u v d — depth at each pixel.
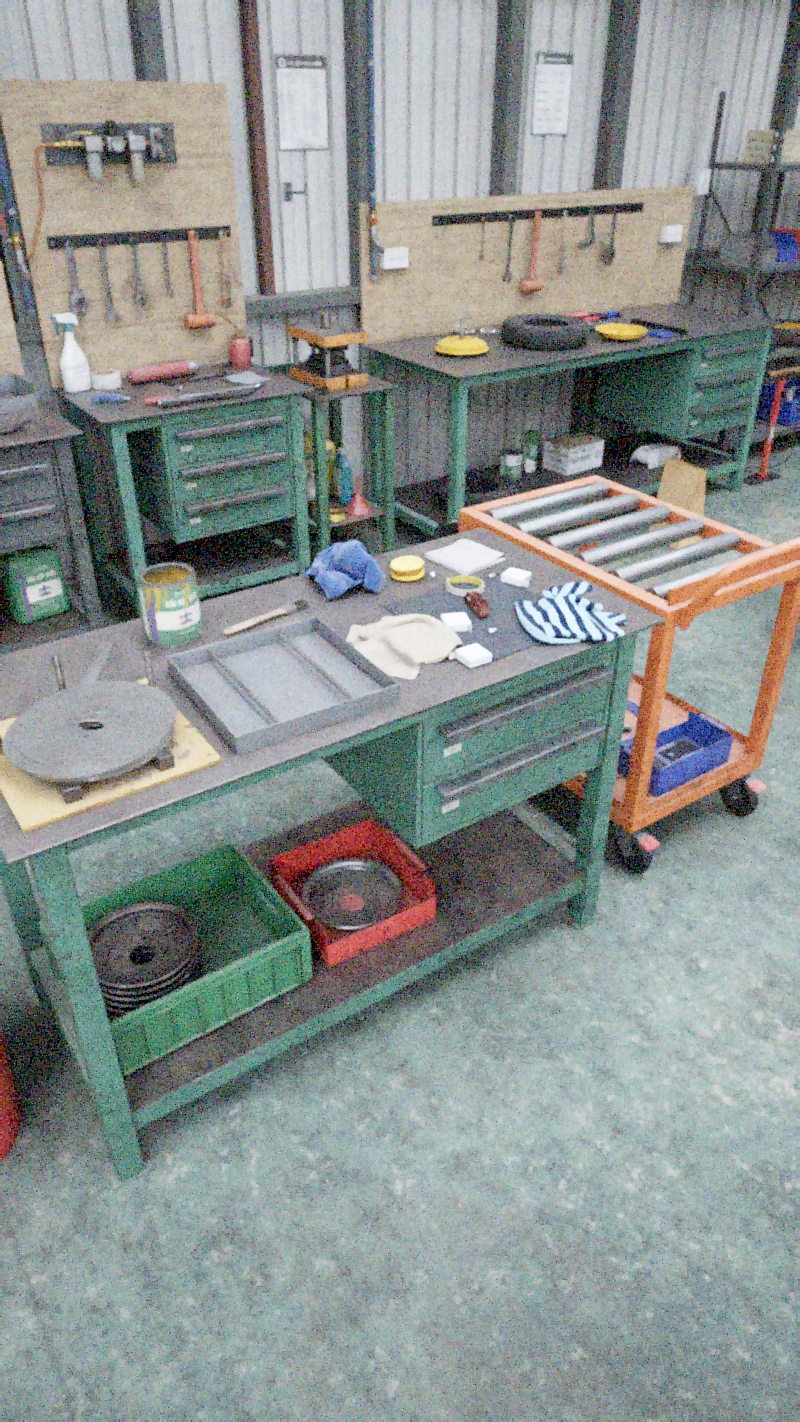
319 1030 1.930
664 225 4.777
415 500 4.421
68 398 3.354
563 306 4.641
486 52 3.965
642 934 2.329
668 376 4.547
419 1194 1.769
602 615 1.911
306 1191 1.774
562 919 2.371
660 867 2.535
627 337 4.161
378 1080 1.977
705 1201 1.759
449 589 1.997
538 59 4.111
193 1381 1.508
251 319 3.903
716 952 2.280
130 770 1.415
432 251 4.100
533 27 4.034
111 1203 1.753
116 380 3.472
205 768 1.472
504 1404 1.482
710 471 4.845
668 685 3.338
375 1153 1.838
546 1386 1.503
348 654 1.760
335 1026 2.093
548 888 2.218
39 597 3.333
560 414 5.114
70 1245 1.688
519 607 1.911
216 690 1.664
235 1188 1.778
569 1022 2.104
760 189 5.186
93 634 1.847
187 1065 1.805
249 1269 1.654
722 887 2.471
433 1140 1.862
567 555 2.336
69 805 1.383
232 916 2.122
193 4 3.285
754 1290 1.627
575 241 4.508
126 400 3.303
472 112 4.049
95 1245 1.688
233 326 3.748
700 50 4.573
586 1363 1.531
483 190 4.245
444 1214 1.737
